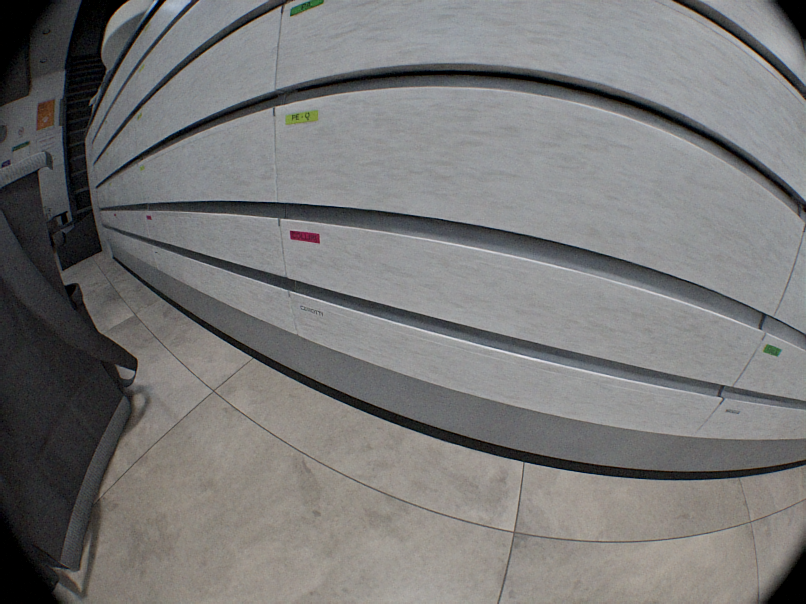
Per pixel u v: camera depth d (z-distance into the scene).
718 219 0.129
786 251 0.087
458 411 0.366
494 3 0.129
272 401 0.444
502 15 0.133
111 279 0.798
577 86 0.169
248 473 0.310
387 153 0.224
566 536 0.246
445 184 0.219
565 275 0.214
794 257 0.080
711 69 0.073
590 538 0.233
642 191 0.157
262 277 0.389
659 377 0.223
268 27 0.189
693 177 0.129
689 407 0.203
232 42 0.208
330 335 0.361
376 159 0.230
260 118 0.250
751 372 0.146
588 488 0.308
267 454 0.347
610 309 0.208
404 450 0.389
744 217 0.112
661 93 0.112
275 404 0.439
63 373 0.161
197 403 0.399
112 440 0.238
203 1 0.176
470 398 0.346
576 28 0.117
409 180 0.229
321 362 0.435
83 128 1.048
